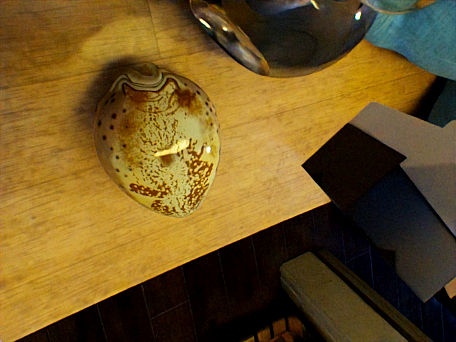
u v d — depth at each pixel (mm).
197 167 159
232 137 205
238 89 201
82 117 171
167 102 152
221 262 1335
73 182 175
